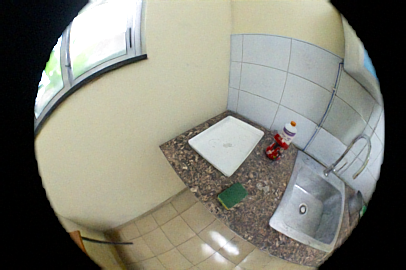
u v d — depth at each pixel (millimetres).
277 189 310
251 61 492
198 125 662
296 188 414
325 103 264
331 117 253
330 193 210
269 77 465
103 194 313
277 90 466
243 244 520
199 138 553
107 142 301
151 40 250
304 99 360
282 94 453
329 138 288
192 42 369
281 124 534
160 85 392
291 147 484
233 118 679
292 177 333
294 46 258
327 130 292
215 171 404
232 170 402
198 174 393
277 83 446
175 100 487
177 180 840
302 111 395
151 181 609
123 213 479
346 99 142
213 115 766
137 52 307
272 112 553
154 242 483
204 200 306
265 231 186
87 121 197
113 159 347
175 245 510
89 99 179
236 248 491
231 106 794
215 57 508
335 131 246
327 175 263
